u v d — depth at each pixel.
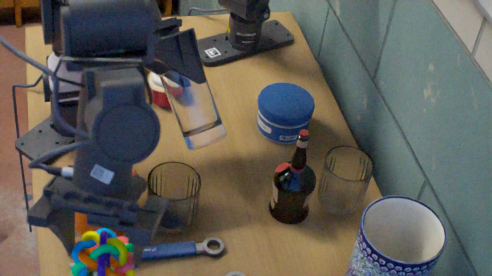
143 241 0.680
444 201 1.060
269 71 1.416
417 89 1.114
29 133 1.211
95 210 0.674
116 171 0.692
